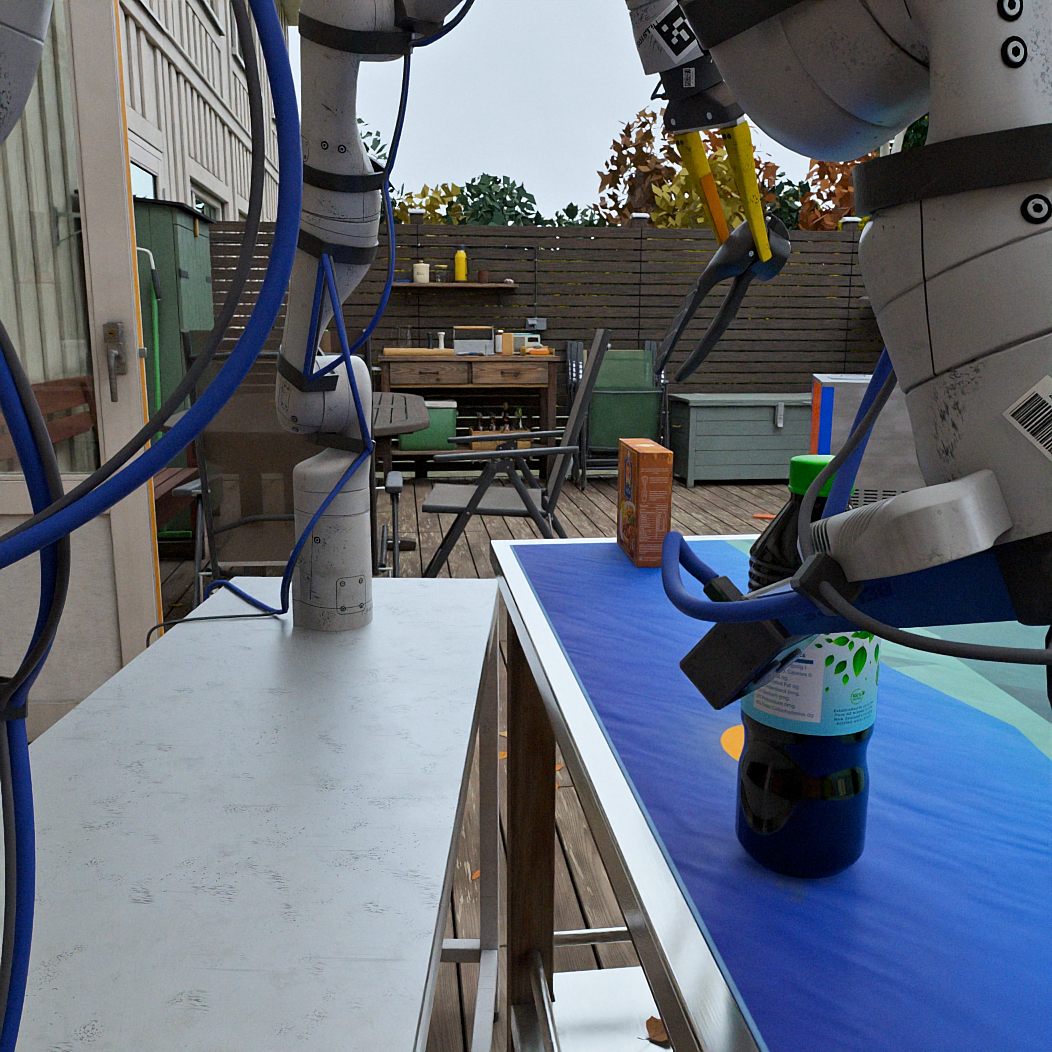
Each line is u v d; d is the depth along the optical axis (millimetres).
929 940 432
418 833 728
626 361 6637
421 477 7099
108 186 2326
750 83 319
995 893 468
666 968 416
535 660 813
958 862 495
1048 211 268
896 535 253
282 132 291
